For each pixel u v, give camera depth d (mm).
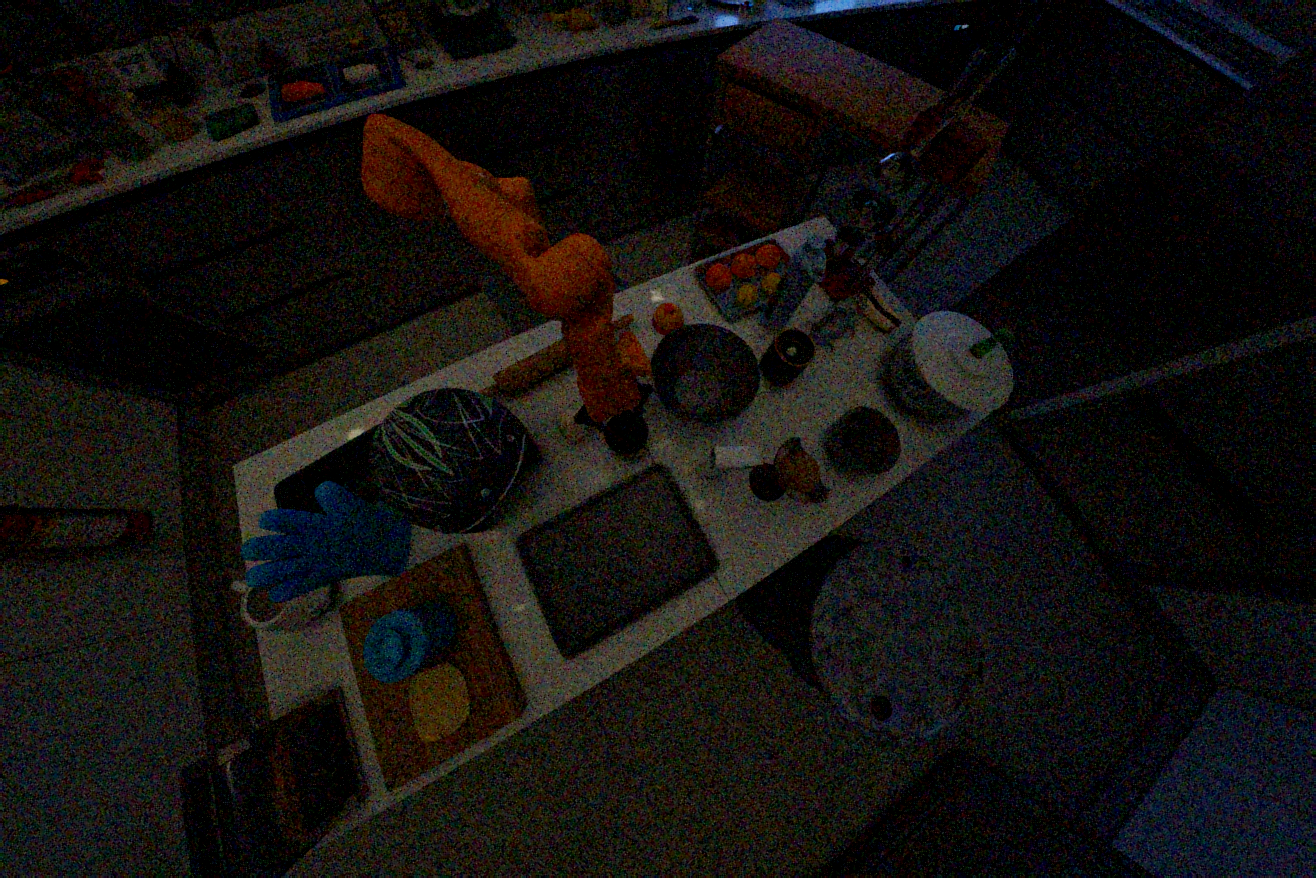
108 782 786
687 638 1319
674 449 704
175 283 1030
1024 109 2381
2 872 600
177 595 1110
